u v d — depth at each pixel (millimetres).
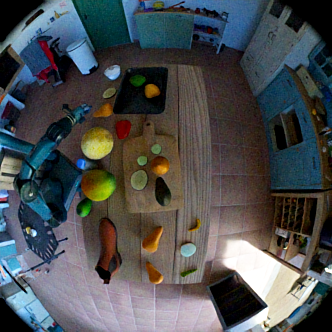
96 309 1129
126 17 1077
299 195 851
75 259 1281
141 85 612
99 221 510
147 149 549
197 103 595
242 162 1421
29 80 1650
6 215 1332
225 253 1286
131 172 539
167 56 1657
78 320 992
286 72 735
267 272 1191
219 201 1371
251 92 1558
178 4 776
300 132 1056
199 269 495
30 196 266
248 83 1584
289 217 986
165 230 525
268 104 1292
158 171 483
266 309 385
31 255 1239
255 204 1354
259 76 1245
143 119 587
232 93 1548
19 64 831
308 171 728
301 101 681
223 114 1501
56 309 988
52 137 332
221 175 1406
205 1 651
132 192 528
